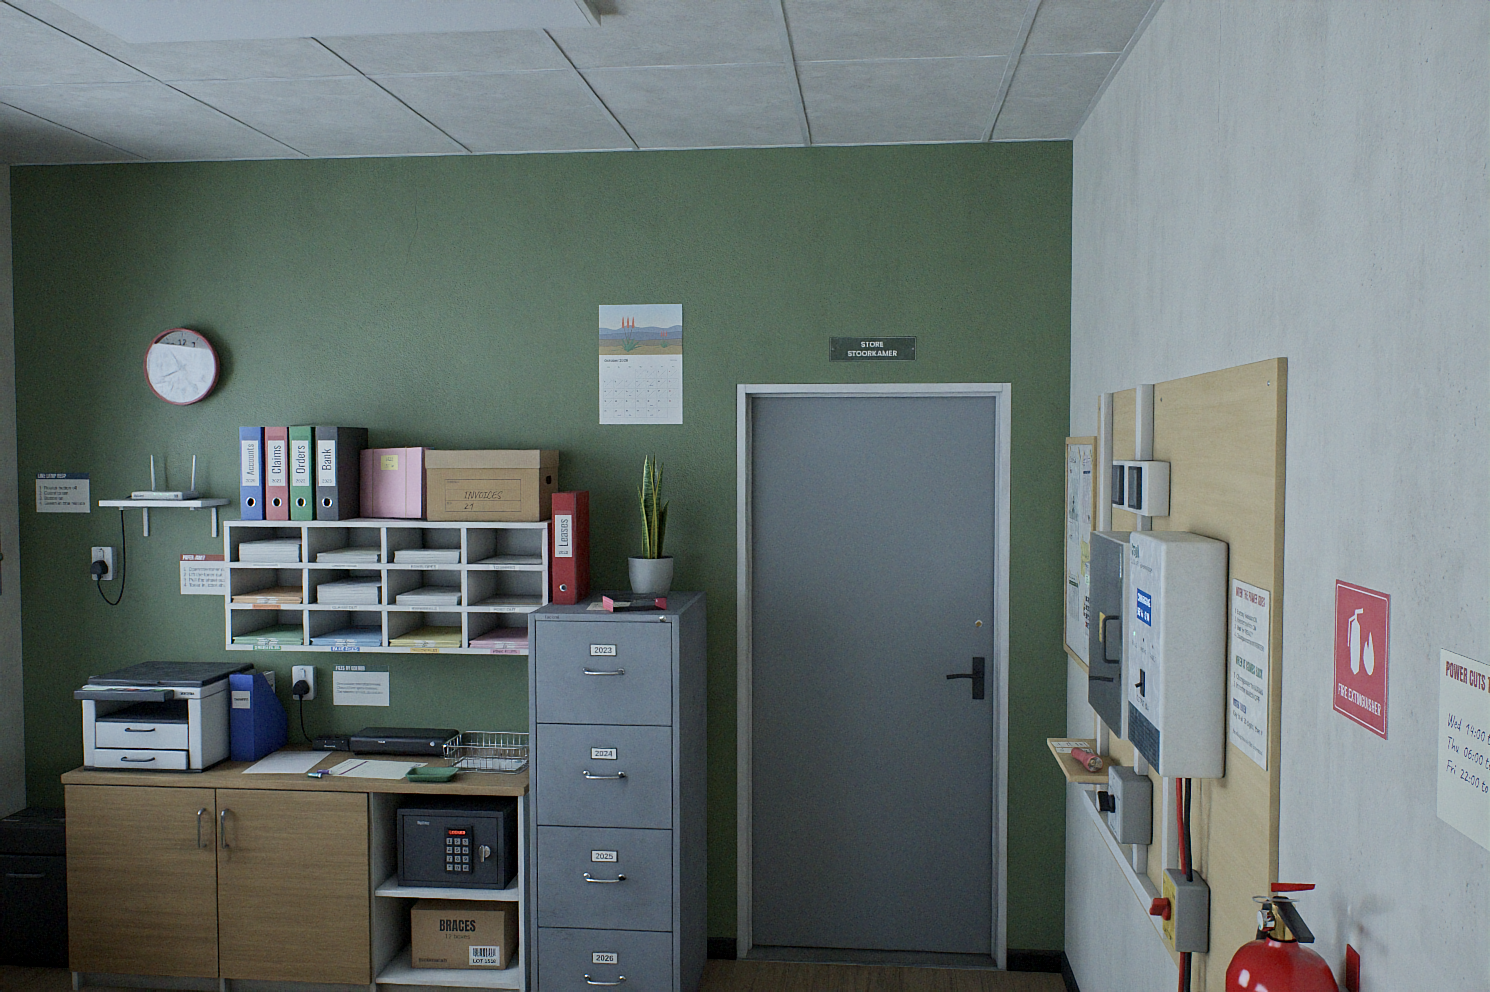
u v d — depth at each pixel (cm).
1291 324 201.3
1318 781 188.3
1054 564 431.3
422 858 413.1
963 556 445.3
